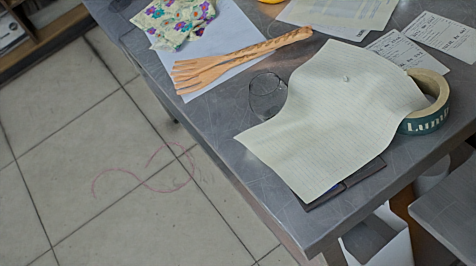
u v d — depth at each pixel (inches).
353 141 33.87
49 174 92.07
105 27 52.85
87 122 97.28
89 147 92.97
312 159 33.80
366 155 32.92
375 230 53.46
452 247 27.41
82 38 115.02
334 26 41.40
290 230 31.81
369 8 41.28
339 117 35.38
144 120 92.61
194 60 43.93
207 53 44.44
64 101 103.39
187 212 77.52
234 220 74.04
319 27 41.84
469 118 32.51
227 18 46.47
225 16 46.74
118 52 107.53
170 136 88.16
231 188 77.58
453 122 32.70
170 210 78.75
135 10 52.00
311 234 31.20
